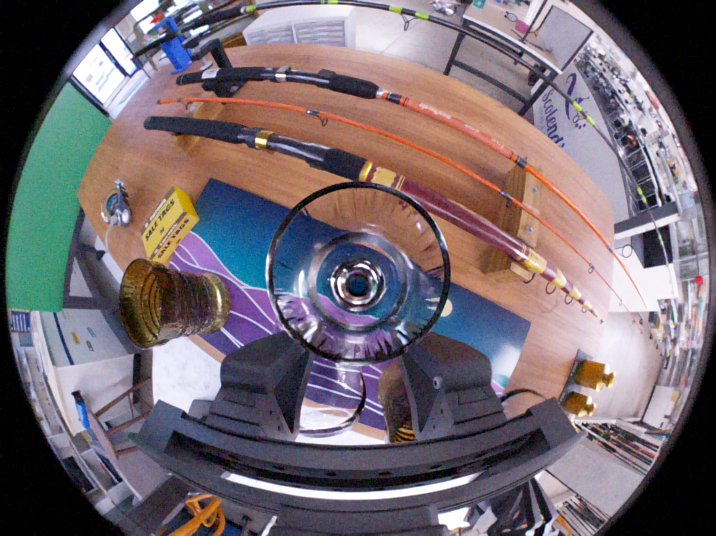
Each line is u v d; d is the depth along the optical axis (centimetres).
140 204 25.7
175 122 20.5
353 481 5.4
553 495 86.3
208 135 20.9
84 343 55.1
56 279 24.5
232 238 24.9
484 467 5.3
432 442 5.2
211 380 35.0
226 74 22.2
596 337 24.3
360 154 26.8
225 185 25.8
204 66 19.9
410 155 26.9
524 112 124.3
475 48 148.9
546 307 24.9
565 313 24.8
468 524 29.4
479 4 65.5
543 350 24.1
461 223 19.8
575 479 42.6
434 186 26.4
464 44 149.0
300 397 9.6
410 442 5.2
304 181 26.2
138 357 101.6
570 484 42.9
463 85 29.4
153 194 25.9
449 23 15.1
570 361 23.9
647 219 21.5
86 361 47.9
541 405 5.1
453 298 24.6
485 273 24.6
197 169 26.4
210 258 24.6
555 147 28.6
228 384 6.3
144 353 105.3
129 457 45.0
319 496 32.0
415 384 10.0
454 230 25.8
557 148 28.6
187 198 24.8
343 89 22.2
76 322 57.4
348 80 21.1
